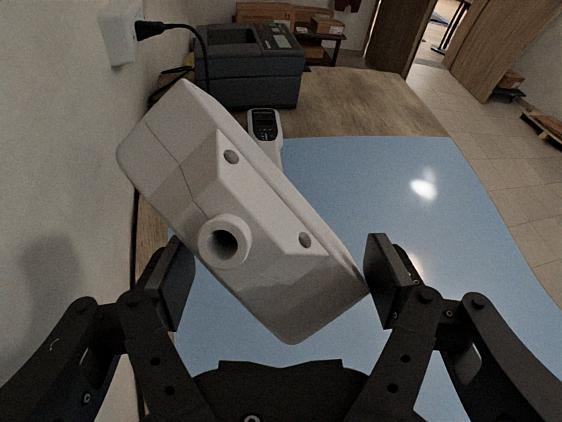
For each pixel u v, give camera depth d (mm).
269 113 558
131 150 102
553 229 1708
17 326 149
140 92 572
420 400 335
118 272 372
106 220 352
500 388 55
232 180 92
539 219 1750
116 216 395
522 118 2721
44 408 51
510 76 2675
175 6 1140
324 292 110
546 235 1664
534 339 397
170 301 96
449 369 78
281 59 540
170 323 97
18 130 167
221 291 409
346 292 110
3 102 157
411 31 1942
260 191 98
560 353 388
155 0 674
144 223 457
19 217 163
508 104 2880
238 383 60
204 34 559
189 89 97
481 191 595
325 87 746
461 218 537
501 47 2268
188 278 119
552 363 377
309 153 586
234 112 641
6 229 151
